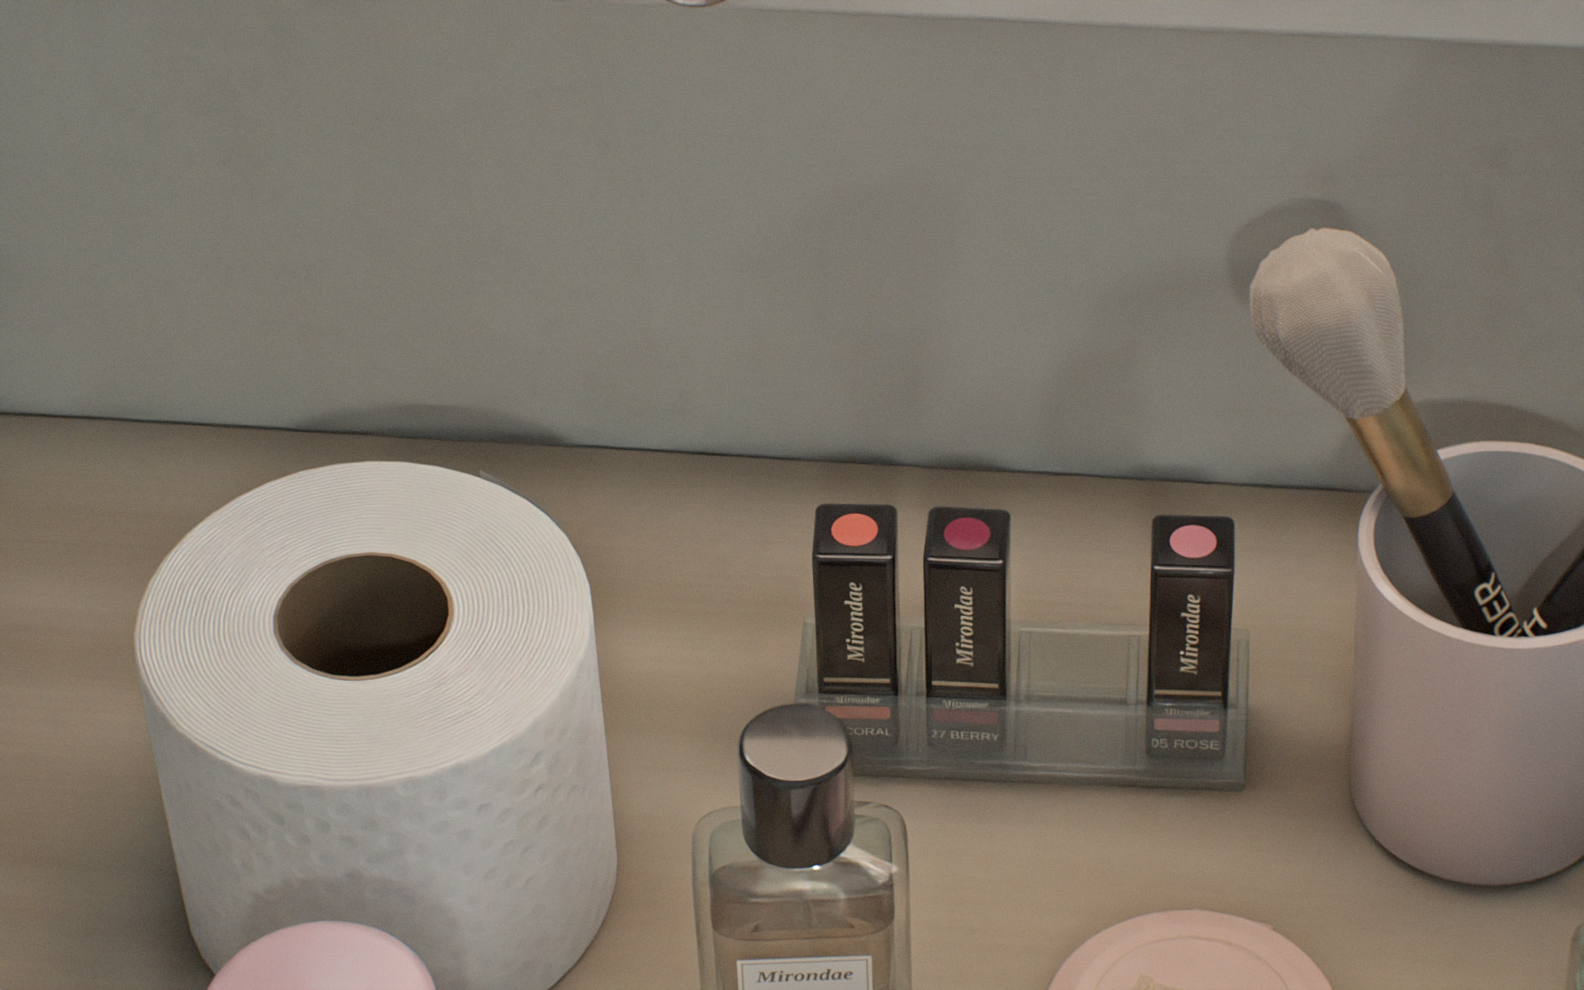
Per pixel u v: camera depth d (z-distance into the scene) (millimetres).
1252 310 1078
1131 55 1152
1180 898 1134
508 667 1065
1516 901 1130
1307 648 1198
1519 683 1075
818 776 1028
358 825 1049
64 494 1259
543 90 1184
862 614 1134
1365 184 1173
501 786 1057
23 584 1233
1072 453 1253
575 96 1184
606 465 1261
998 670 1145
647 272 1225
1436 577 1109
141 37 1188
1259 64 1149
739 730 1183
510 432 1274
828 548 1124
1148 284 1206
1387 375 1077
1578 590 1091
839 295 1222
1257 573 1220
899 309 1223
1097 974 1095
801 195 1199
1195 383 1229
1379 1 1085
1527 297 1193
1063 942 1125
